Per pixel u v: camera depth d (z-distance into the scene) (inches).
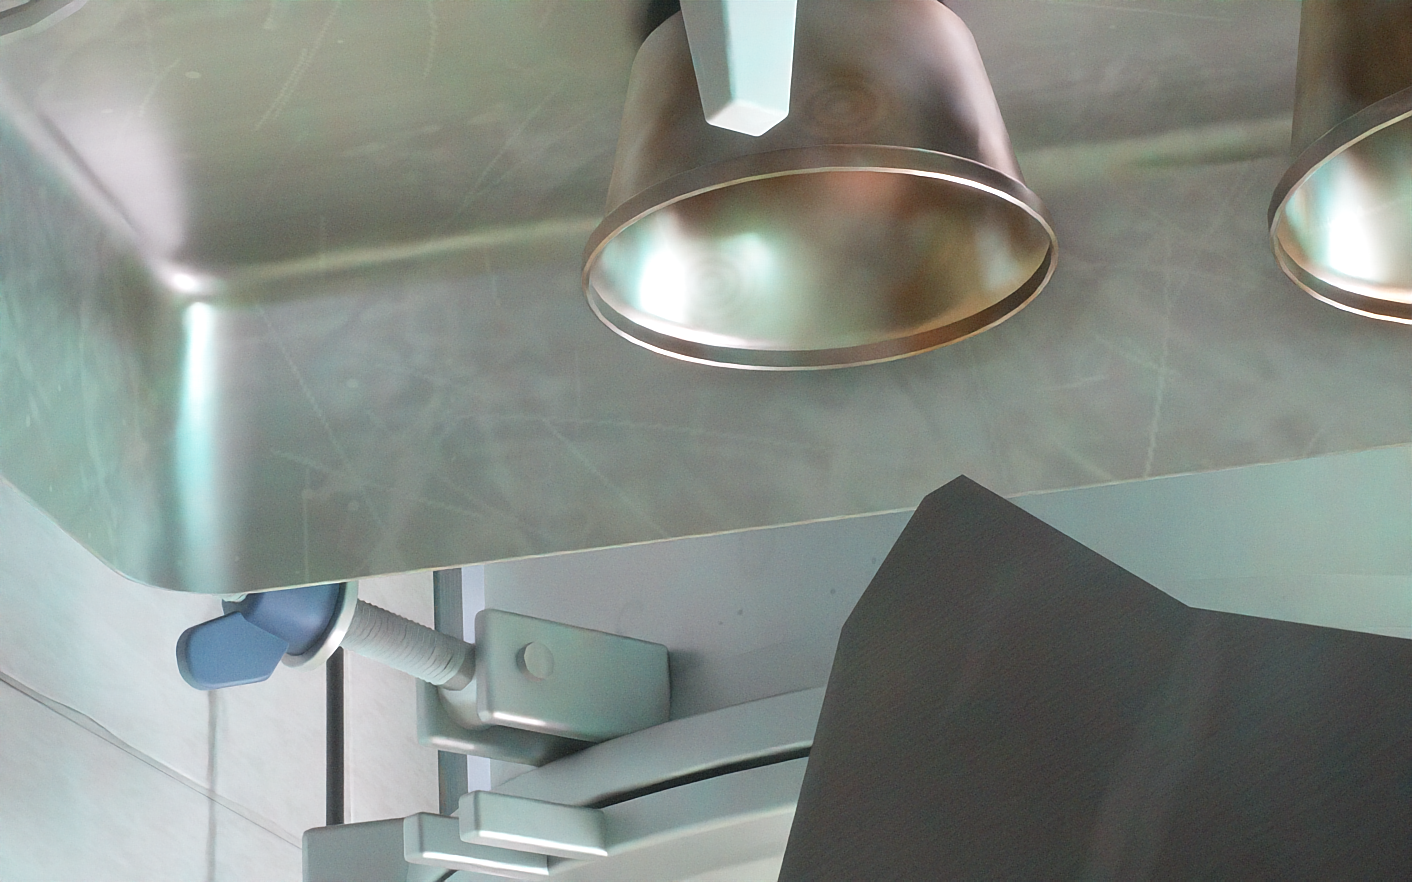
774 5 9.09
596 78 15.92
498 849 24.68
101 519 16.72
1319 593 23.98
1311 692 1.99
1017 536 3.26
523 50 15.59
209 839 42.40
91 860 38.76
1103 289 16.80
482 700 24.20
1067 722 2.33
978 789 2.29
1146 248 16.81
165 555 17.27
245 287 17.83
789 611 24.94
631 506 17.01
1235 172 16.83
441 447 17.35
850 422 16.88
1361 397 16.31
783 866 2.44
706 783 23.91
